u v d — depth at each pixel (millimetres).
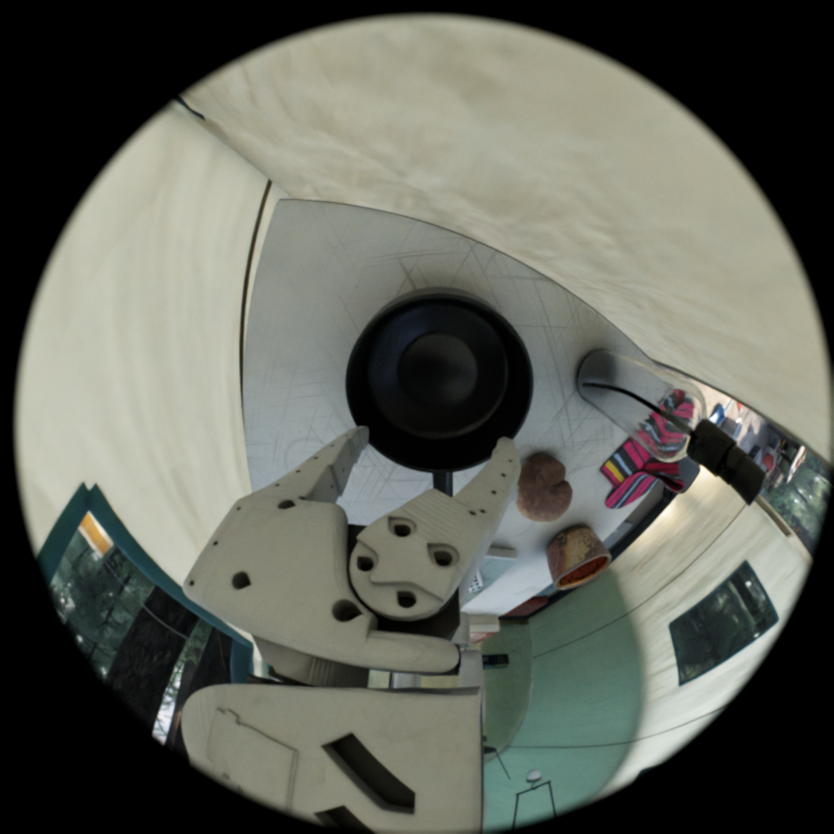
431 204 237
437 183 168
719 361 144
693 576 765
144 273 81
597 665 1037
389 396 159
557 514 162
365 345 121
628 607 1214
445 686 1412
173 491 182
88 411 56
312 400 174
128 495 103
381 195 228
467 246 120
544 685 1335
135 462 117
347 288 136
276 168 152
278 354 157
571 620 1708
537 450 187
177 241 103
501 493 68
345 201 273
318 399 174
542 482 167
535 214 170
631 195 69
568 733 567
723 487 813
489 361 145
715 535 738
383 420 157
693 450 61
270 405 178
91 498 54
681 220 53
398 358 149
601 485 205
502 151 95
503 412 145
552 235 193
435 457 146
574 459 190
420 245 122
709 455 52
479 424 161
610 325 134
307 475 74
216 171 90
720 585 495
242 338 311
